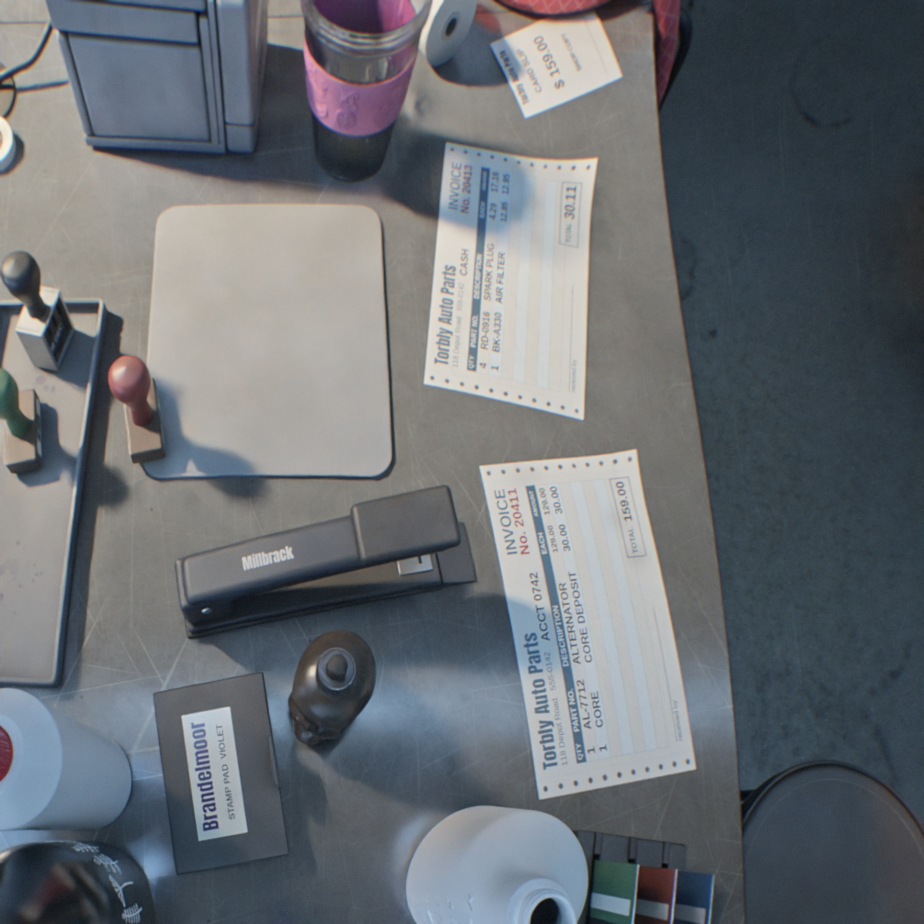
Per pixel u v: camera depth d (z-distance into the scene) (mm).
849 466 1562
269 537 443
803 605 1531
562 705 492
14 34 542
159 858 483
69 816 374
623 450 511
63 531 498
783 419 1571
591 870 445
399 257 524
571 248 524
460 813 453
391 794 488
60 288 520
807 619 1528
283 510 504
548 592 498
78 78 476
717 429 1567
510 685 494
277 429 506
